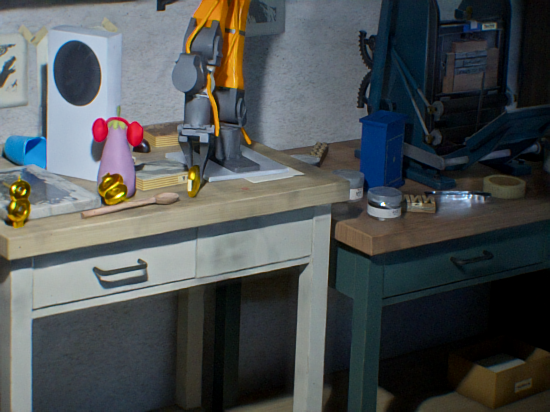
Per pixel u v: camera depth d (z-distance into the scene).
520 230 4.048
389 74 4.214
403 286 3.837
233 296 4.254
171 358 4.296
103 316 4.136
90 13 3.936
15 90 3.848
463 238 3.929
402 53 4.164
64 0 3.884
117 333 4.173
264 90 4.308
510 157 4.177
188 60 3.428
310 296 3.742
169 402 4.321
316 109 4.430
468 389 4.459
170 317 4.267
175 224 3.421
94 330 4.128
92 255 3.357
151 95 4.092
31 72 3.868
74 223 3.290
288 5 4.300
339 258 3.854
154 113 4.108
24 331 3.286
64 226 3.268
